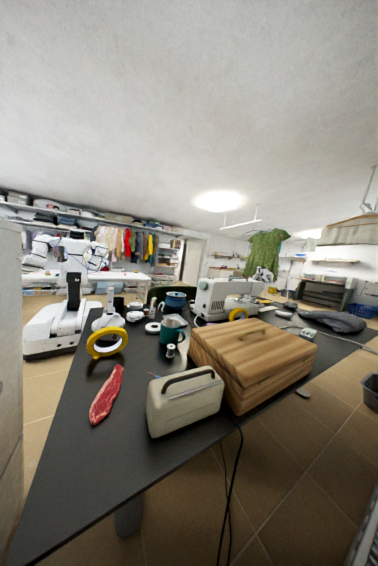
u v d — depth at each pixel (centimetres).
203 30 52.4
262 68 61.2
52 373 98.5
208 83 67.9
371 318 283.1
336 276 333.4
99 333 41.3
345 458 66.0
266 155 108.9
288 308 111.9
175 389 26.3
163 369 40.2
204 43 55.5
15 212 242.9
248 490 54.3
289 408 87.4
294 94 69.4
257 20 49.3
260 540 44.6
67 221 250.3
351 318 82.7
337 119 79.2
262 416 81.5
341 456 66.6
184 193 182.0
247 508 50.3
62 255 237.1
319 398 96.0
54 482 19.2
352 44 52.8
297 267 429.5
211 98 74.0
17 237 35.2
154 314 72.7
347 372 123.4
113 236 264.8
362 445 71.6
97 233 258.4
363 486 57.7
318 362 48.9
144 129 95.1
